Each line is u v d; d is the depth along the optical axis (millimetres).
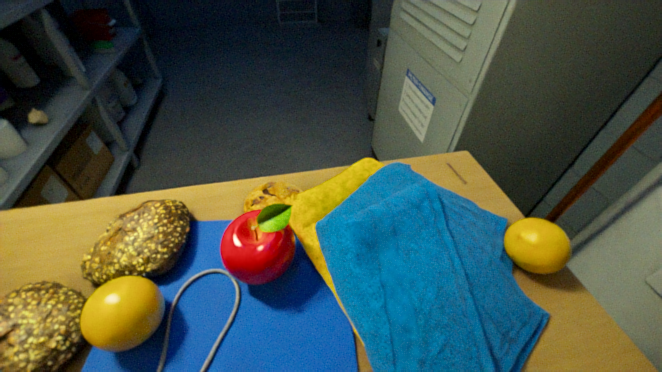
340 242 267
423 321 238
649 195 551
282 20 3563
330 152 1870
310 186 415
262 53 3017
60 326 248
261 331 272
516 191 1233
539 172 1165
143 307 239
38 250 333
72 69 1285
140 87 2158
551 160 1123
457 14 830
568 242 291
